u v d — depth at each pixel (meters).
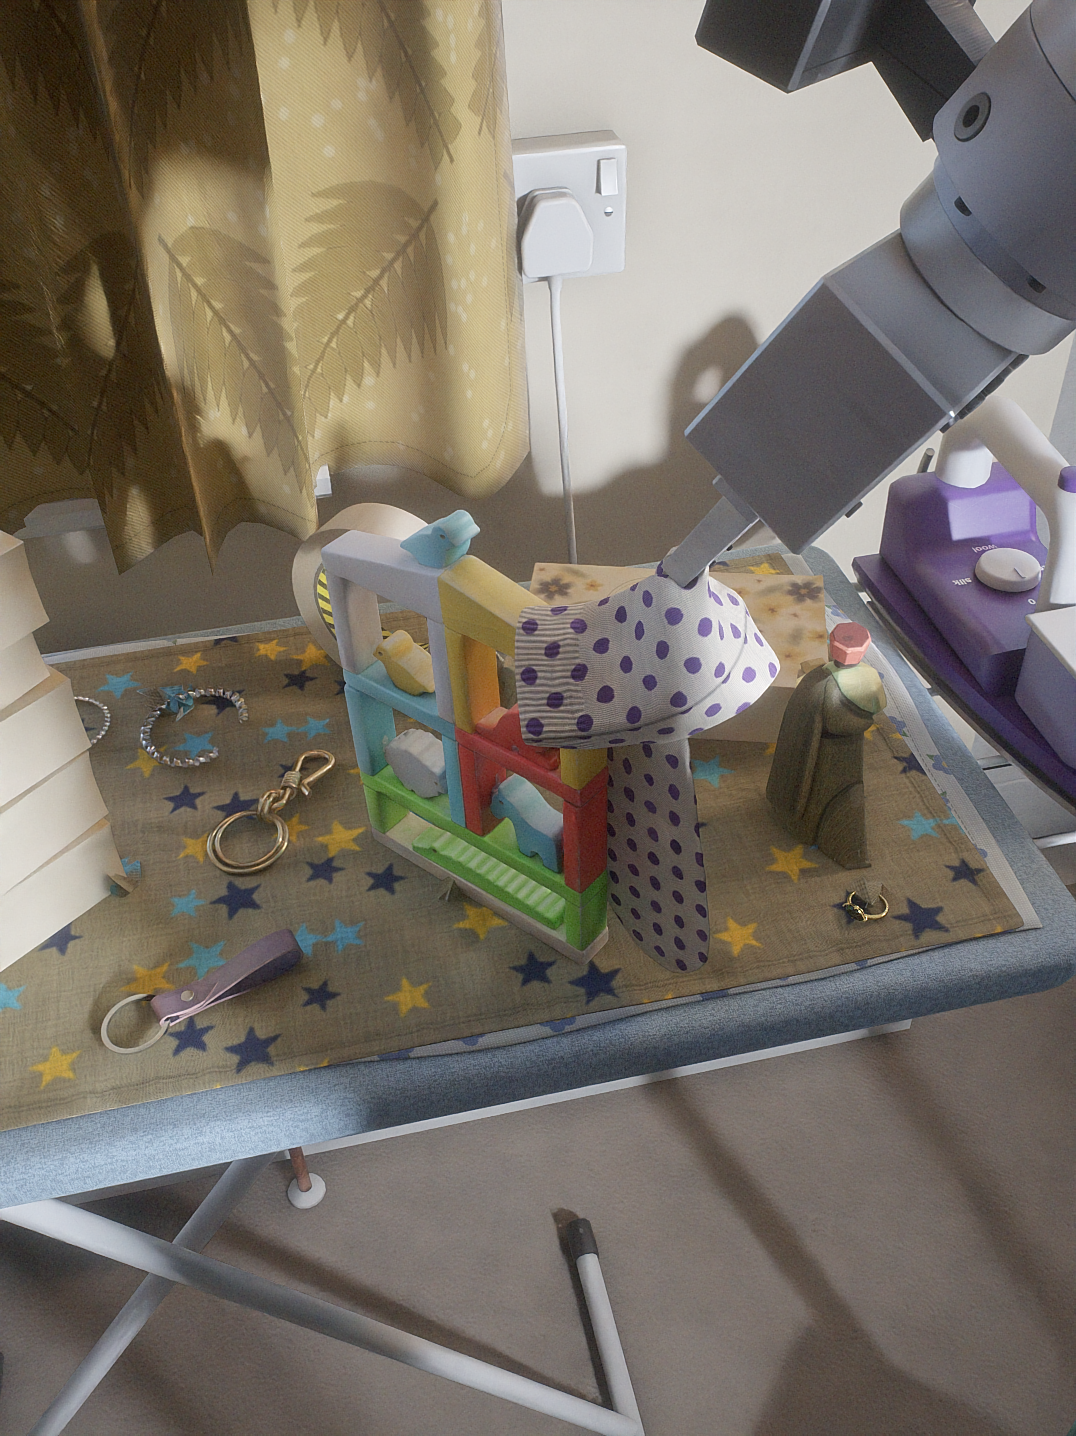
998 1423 1.299
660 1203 1.485
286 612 1.076
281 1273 1.437
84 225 0.768
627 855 0.591
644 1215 1.475
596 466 1.052
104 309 0.801
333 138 0.824
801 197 0.947
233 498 0.909
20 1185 0.564
